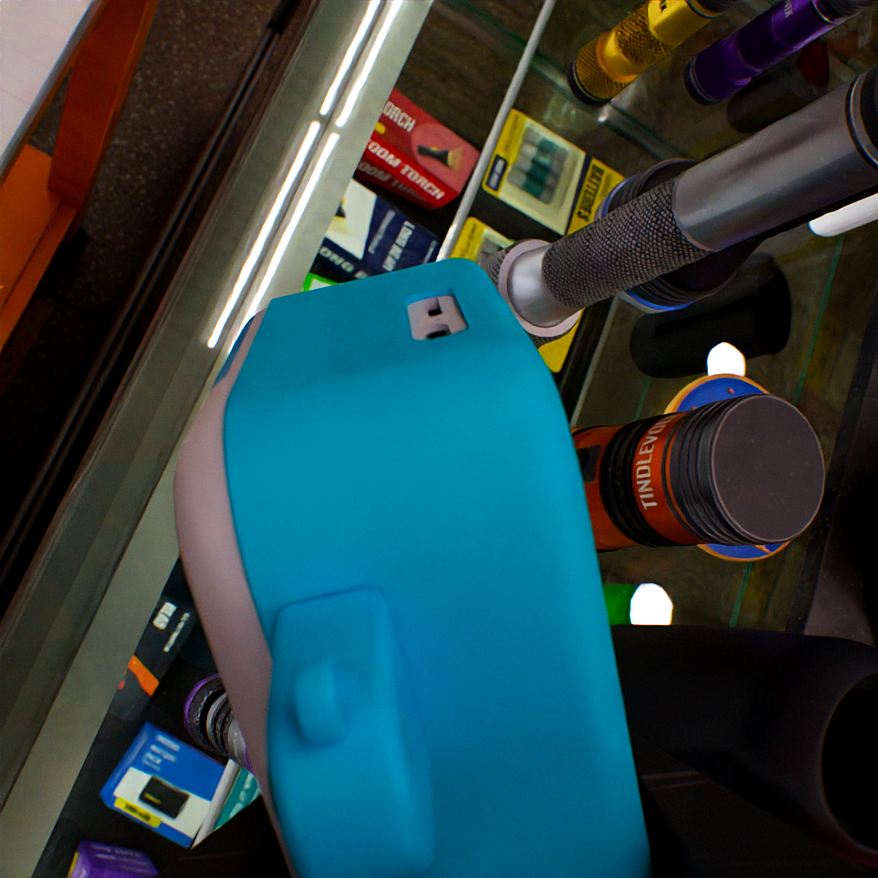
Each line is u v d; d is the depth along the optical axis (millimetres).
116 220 1284
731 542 307
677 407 434
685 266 403
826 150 238
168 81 1334
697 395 438
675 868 131
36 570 329
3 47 433
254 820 148
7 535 894
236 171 374
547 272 349
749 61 434
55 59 442
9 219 1019
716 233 281
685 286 412
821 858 118
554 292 351
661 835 136
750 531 297
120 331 943
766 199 260
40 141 1254
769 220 267
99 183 1280
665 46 392
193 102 1346
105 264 1271
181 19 1352
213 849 140
